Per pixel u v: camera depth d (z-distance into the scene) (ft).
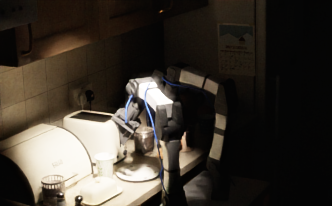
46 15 8.587
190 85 12.861
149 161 10.304
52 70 10.489
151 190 9.387
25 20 7.683
